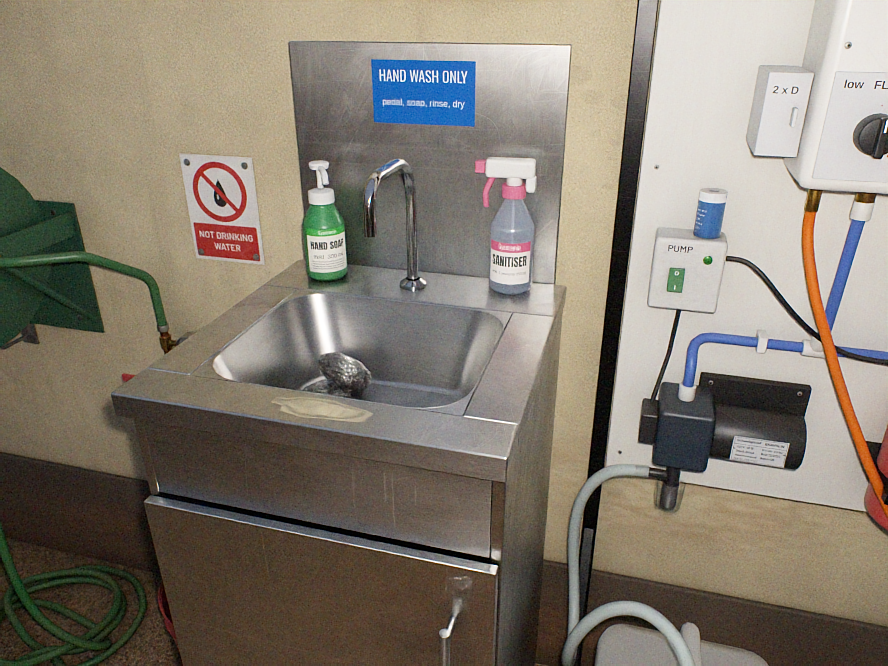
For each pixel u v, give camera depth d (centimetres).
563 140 94.3
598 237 105.9
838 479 104.2
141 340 140.5
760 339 95.5
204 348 84.5
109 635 153.1
